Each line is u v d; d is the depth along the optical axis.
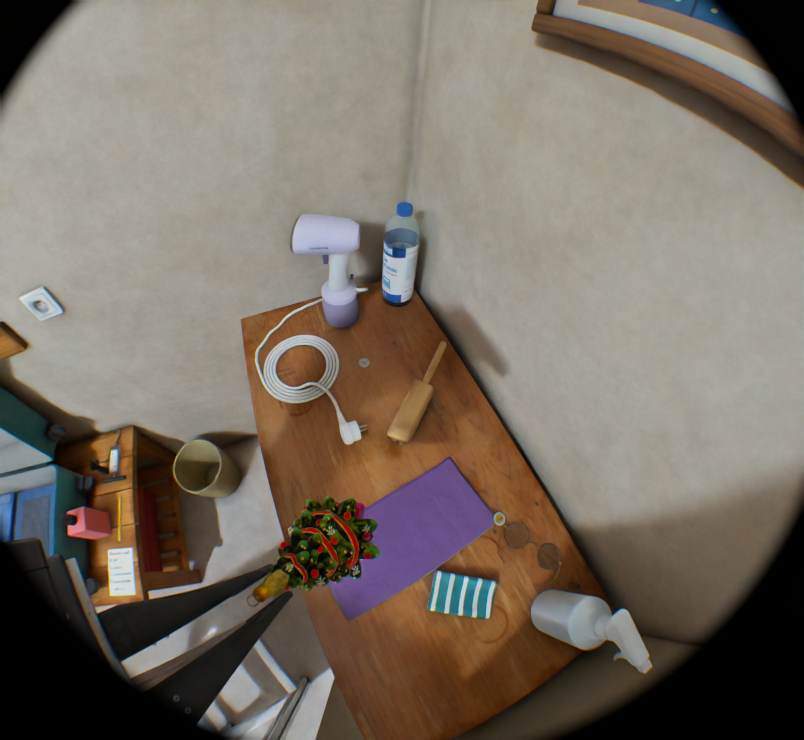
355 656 0.298
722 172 0.156
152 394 0.816
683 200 0.197
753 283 0.156
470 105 0.415
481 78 0.370
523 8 0.253
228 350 0.835
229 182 0.508
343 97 0.480
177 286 0.610
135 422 0.871
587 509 0.401
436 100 0.487
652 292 0.253
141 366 0.717
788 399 0.135
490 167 0.429
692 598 0.209
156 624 0.083
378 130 0.557
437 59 0.437
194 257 0.583
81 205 0.382
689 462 0.233
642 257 0.254
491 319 0.552
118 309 0.566
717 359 0.198
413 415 0.534
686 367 0.230
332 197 0.633
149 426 0.923
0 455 0.532
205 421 1.053
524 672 0.275
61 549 0.459
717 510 0.197
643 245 0.249
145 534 0.785
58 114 0.266
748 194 0.142
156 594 0.776
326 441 0.530
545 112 0.301
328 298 0.641
